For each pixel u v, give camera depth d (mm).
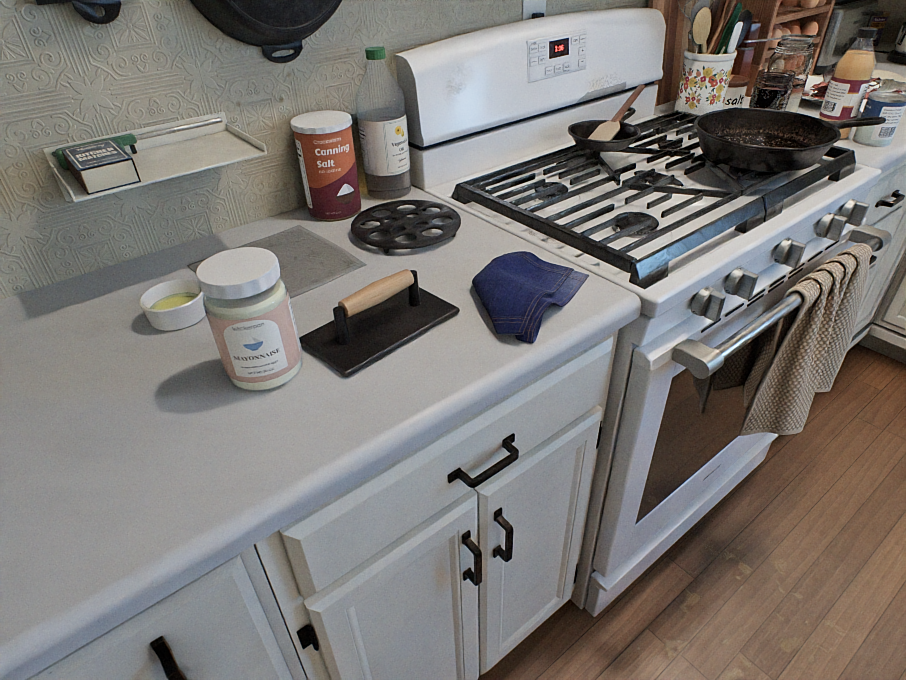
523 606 1157
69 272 942
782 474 1727
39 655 475
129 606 511
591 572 1297
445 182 1219
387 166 1110
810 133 1216
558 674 1299
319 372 730
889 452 1782
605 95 1427
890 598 1414
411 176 1214
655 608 1413
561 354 774
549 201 1058
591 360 857
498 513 883
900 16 2152
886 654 1311
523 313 766
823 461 1762
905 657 1304
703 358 883
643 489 1135
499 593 1035
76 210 908
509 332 758
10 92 796
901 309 1990
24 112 815
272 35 916
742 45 1569
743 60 1586
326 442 633
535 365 747
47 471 613
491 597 1021
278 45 974
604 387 923
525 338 762
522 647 1349
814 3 1661
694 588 1451
